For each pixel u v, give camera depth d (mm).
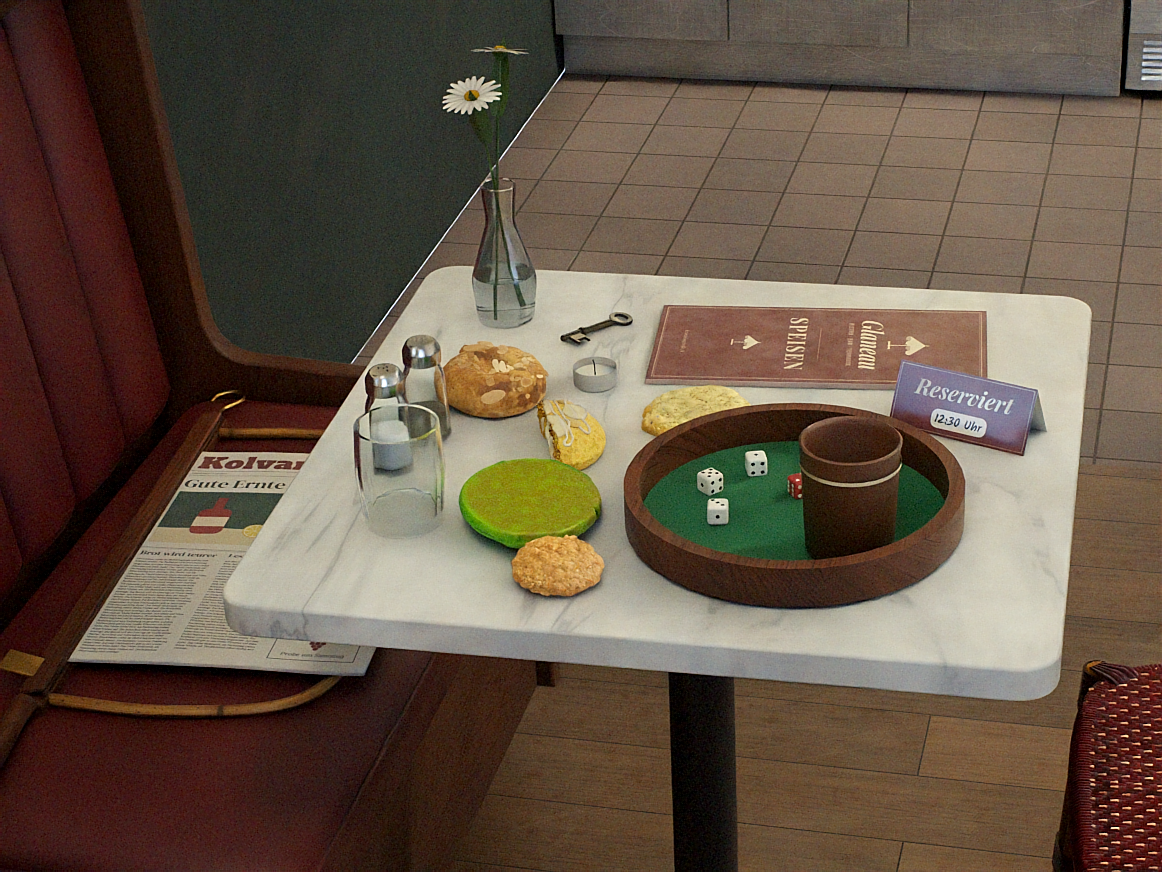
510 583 1839
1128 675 2191
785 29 4782
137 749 2159
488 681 2666
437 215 4249
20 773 2136
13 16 2504
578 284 2307
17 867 2064
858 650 1739
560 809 2820
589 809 2817
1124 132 4581
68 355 2554
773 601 1786
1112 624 3109
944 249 4150
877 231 4229
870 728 2933
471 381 2065
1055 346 2148
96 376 2607
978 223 4240
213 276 3292
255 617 1831
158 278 2744
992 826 2756
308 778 2117
